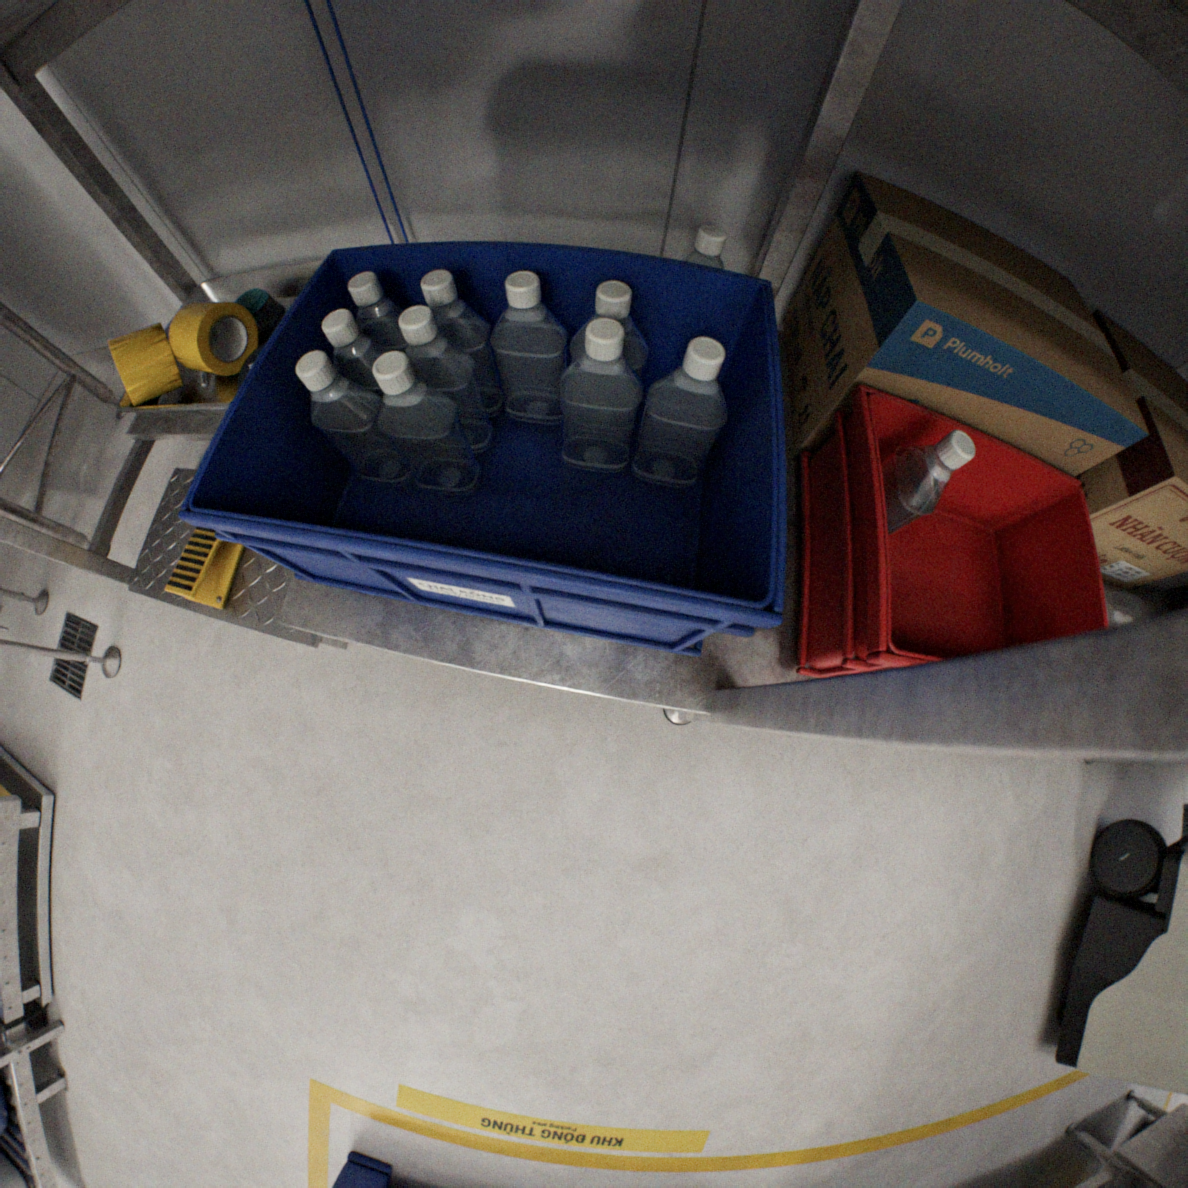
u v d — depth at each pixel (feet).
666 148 1.315
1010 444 1.185
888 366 1.119
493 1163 1.459
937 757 2.075
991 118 0.694
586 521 1.656
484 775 2.132
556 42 0.928
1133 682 0.203
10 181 0.928
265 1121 1.453
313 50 0.888
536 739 2.177
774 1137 1.457
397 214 1.715
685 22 0.790
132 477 1.983
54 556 1.527
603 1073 1.667
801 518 1.652
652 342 1.468
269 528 0.908
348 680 2.259
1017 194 0.895
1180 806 1.741
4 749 2.074
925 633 1.522
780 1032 1.693
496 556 0.878
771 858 1.985
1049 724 0.286
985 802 1.977
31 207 1.165
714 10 0.725
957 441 0.987
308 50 0.884
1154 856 1.265
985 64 0.537
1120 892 1.395
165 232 1.697
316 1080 1.596
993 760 2.042
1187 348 0.898
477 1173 1.429
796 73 0.864
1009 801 1.962
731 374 1.419
